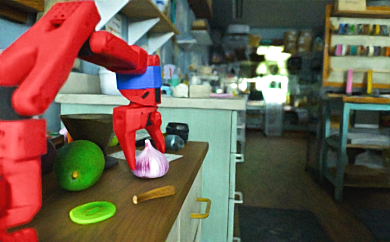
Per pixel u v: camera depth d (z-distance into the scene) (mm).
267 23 6673
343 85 3076
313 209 2416
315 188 2970
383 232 1965
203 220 1075
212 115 1046
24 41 271
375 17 2975
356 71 3061
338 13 2936
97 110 1107
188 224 603
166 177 501
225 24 6875
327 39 3070
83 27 290
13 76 260
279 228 2050
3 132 224
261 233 1967
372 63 3032
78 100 1107
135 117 443
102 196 405
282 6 5346
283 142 5772
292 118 6718
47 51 251
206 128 1052
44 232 295
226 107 1029
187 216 585
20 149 222
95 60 373
